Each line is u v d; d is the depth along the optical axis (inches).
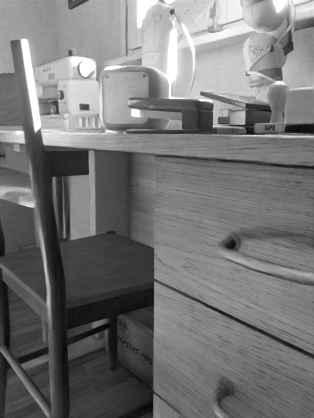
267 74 33.39
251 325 16.45
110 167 50.56
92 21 69.43
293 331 14.59
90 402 43.20
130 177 52.63
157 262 20.85
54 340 26.72
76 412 41.63
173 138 17.60
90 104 56.21
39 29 78.19
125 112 25.46
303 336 14.28
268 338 15.55
